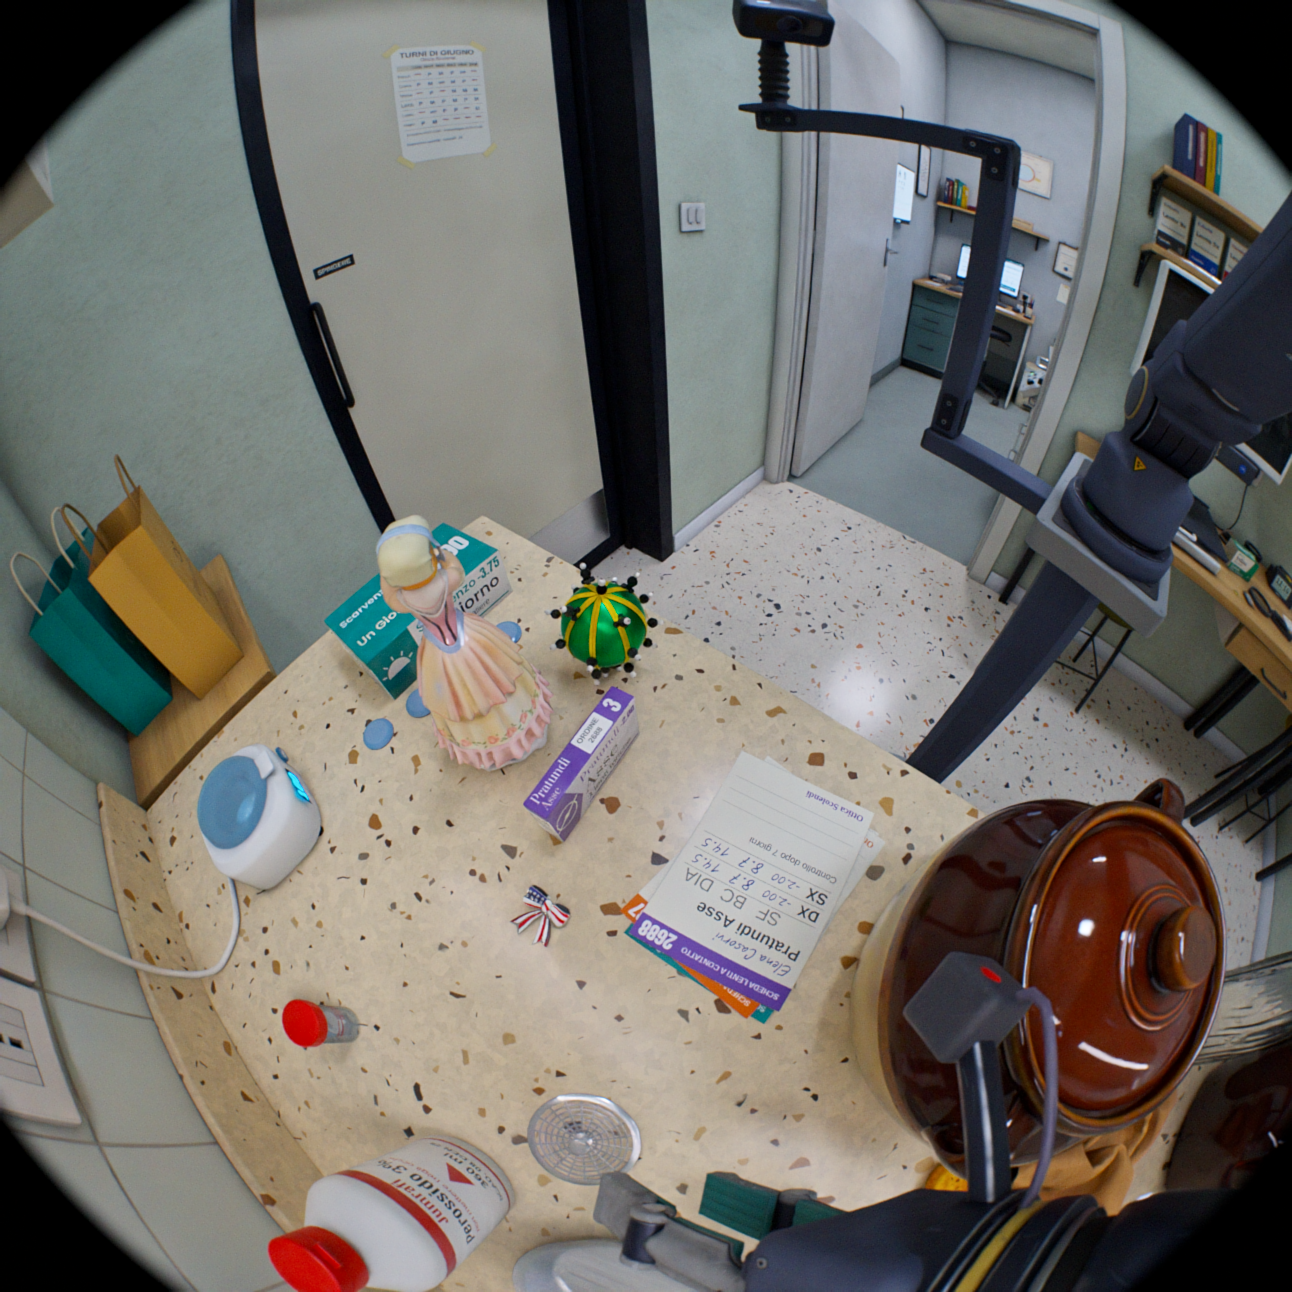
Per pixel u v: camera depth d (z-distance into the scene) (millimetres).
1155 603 273
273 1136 146
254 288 417
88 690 297
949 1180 133
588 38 476
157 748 361
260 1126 145
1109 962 98
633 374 1242
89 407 296
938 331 2688
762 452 1946
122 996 133
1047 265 2002
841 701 1375
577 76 573
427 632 265
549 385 1170
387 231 617
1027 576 1475
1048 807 185
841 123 264
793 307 1413
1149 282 555
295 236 491
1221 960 81
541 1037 234
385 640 362
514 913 285
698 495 1725
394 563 205
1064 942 114
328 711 386
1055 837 144
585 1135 192
